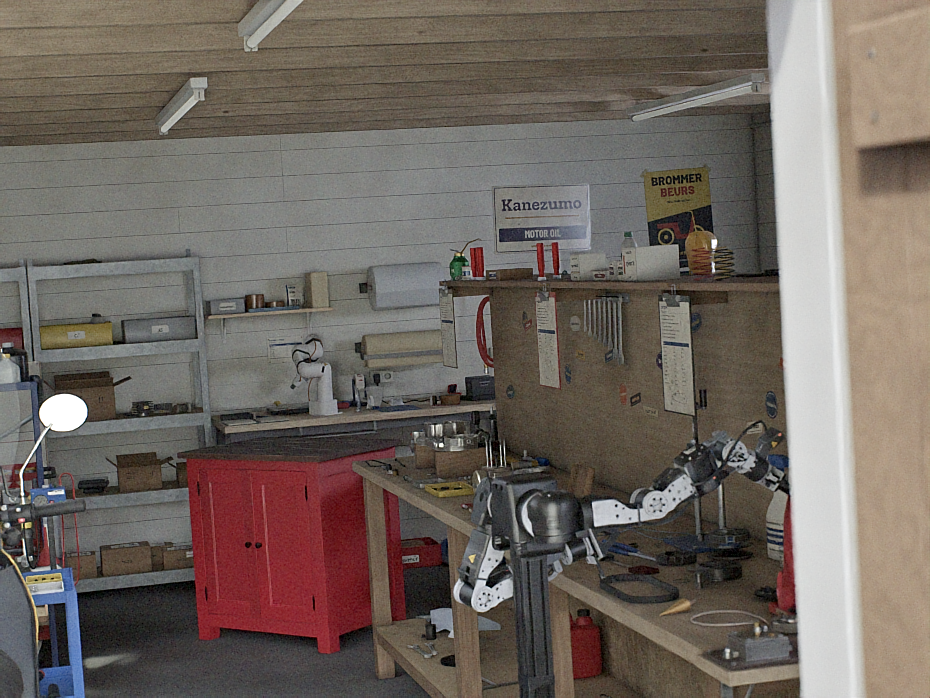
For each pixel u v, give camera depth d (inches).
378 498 276.78
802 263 62.48
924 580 55.60
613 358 226.47
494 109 345.33
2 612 171.03
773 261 405.45
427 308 392.65
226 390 381.79
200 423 365.17
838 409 60.68
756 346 182.36
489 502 149.98
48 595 201.30
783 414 177.16
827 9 59.87
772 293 177.51
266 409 384.24
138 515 378.04
